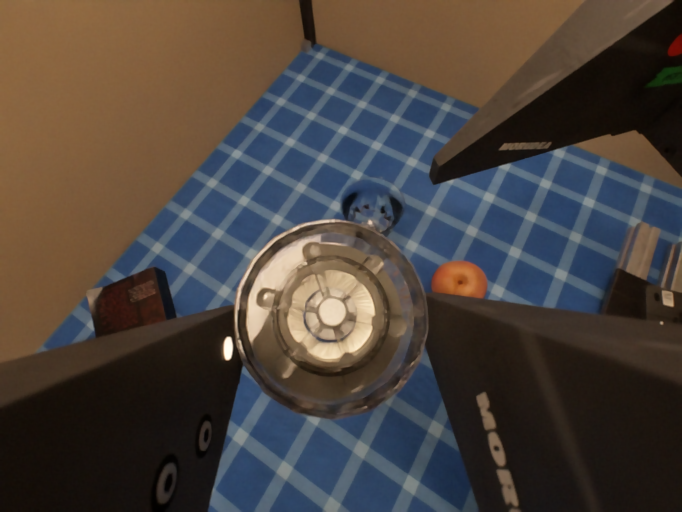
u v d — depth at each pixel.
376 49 0.671
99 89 0.411
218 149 0.646
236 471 0.445
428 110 0.659
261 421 0.466
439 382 0.080
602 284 0.517
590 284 0.517
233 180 0.618
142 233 0.585
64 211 0.448
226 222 0.586
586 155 0.605
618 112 0.109
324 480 0.437
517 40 0.516
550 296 0.513
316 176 0.613
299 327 0.090
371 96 0.679
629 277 0.483
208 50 0.524
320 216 0.582
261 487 0.437
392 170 0.611
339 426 0.460
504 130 0.102
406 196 0.589
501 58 0.552
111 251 0.549
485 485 0.057
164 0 0.428
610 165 0.595
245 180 0.617
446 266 0.476
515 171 0.599
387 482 0.433
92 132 0.429
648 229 0.520
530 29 0.494
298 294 0.091
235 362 0.083
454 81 0.636
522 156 0.119
